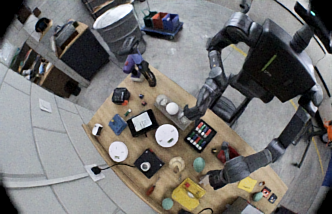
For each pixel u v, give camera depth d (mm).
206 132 582
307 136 1000
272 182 439
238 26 264
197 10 2152
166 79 696
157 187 547
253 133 1351
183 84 1652
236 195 472
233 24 273
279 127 1288
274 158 296
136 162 556
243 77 507
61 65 1145
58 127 404
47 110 376
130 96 697
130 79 729
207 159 557
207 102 454
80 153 434
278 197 382
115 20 1090
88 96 1825
